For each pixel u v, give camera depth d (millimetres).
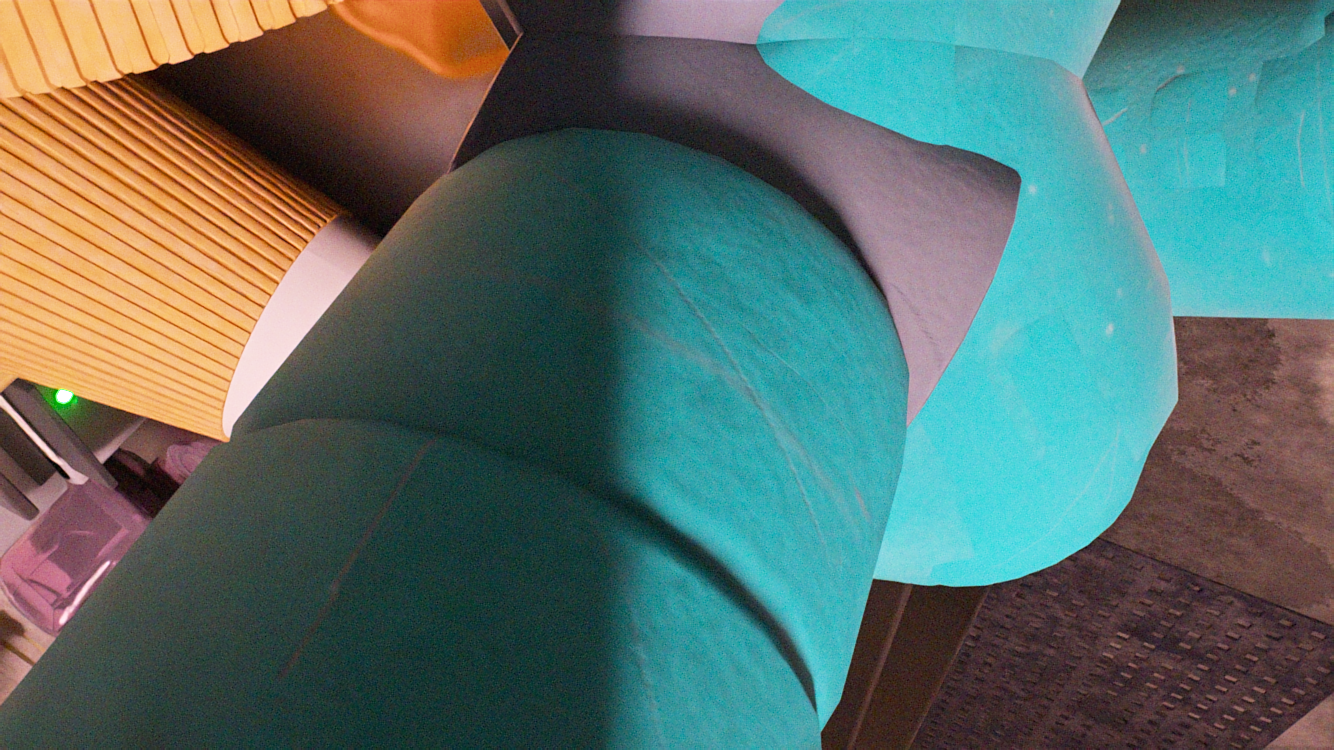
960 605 441
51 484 502
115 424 519
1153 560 1771
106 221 273
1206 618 1820
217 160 294
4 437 467
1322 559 1587
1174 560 1754
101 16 145
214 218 283
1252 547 1640
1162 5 60
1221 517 1622
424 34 254
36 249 271
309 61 284
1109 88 60
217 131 306
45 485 499
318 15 268
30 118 273
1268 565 1654
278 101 306
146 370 285
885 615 368
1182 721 2127
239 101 315
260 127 321
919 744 2841
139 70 149
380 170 308
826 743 492
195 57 309
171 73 322
